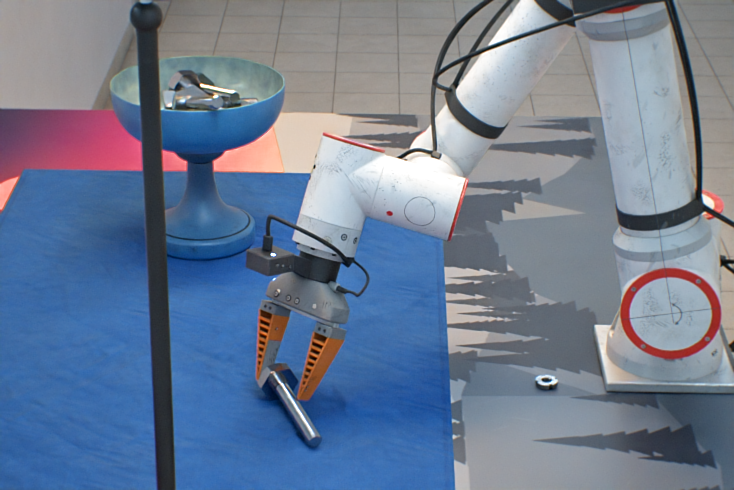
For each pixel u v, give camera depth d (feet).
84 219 9.168
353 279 8.544
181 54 19.466
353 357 7.820
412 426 7.279
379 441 7.167
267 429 7.246
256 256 7.103
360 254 8.807
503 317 8.196
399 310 8.245
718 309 6.954
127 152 10.039
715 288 6.968
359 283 8.504
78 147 10.102
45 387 7.550
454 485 6.872
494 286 8.495
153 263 5.306
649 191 6.859
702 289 6.931
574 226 9.152
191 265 8.672
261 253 7.106
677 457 7.084
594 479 6.928
